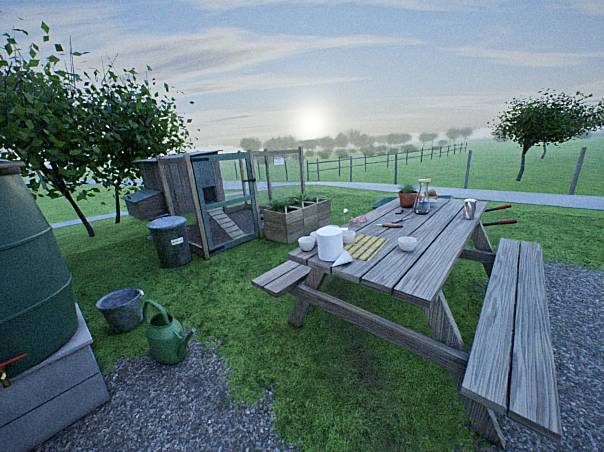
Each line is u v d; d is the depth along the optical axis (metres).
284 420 1.206
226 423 1.208
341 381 1.385
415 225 1.603
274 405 1.279
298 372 1.457
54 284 1.135
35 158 3.346
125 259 3.222
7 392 1.060
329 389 1.344
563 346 1.520
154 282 2.593
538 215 3.917
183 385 1.420
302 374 1.442
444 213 1.818
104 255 3.399
